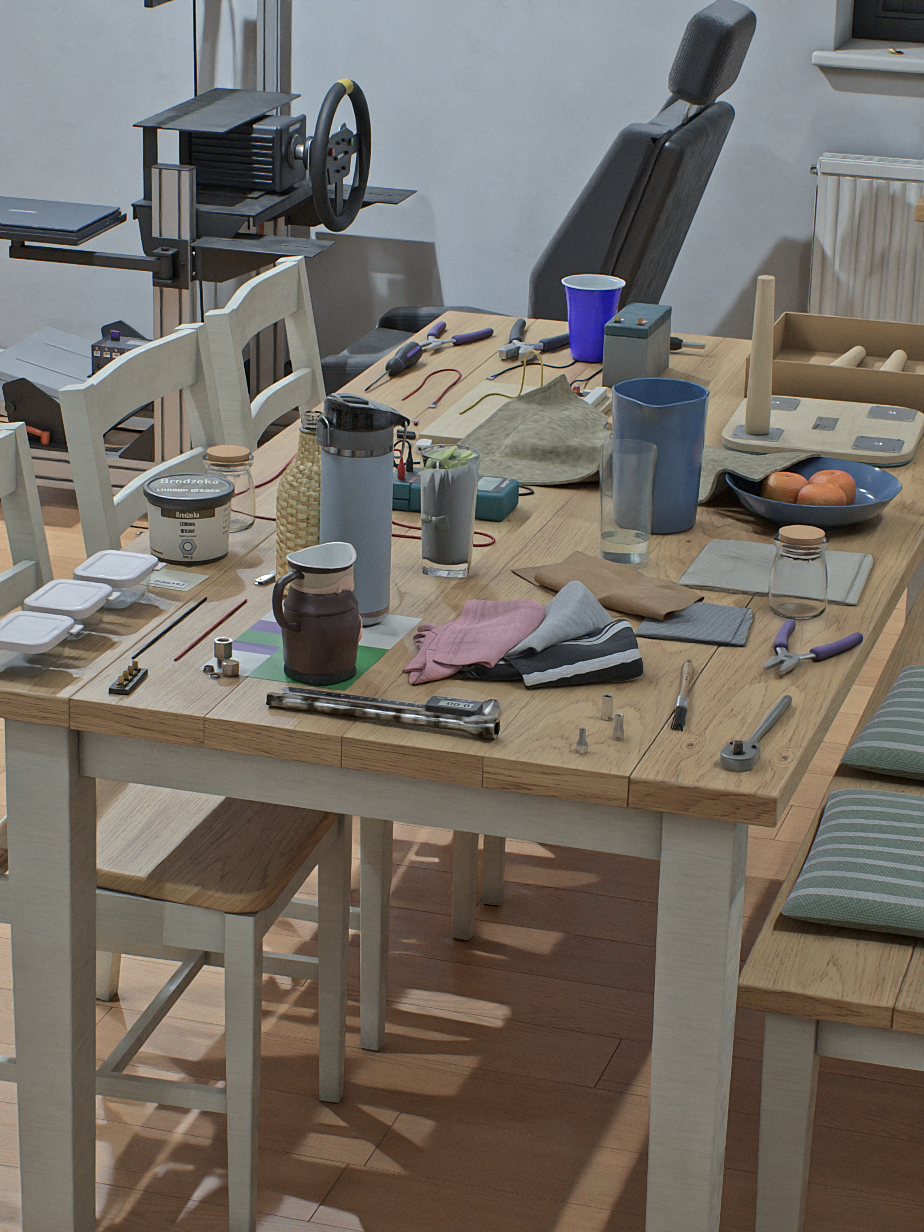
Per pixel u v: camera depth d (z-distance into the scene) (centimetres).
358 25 649.6
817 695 326.4
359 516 337.6
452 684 326.6
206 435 429.4
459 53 645.0
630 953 439.1
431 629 337.2
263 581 355.6
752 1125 392.0
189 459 424.4
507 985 428.3
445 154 652.7
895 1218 371.0
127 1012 417.3
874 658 559.8
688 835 309.2
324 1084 393.7
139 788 373.8
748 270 640.9
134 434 686.4
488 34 641.9
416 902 453.7
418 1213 369.1
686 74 579.4
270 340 663.3
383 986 406.1
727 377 451.6
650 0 629.6
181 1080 399.3
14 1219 365.2
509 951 438.7
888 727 389.0
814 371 436.8
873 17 636.2
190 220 601.7
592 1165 381.2
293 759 314.1
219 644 327.9
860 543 377.2
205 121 609.8
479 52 643.6
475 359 457.7
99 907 351.3
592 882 462.2
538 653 328.8
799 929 341.7
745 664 335.0
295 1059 405.7
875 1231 368.0
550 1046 411.2
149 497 360.7
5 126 680.9
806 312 640.0
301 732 312.9
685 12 628.2
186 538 360.7
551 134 644.5
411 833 477.9
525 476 398.5
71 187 680.7
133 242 680.4
